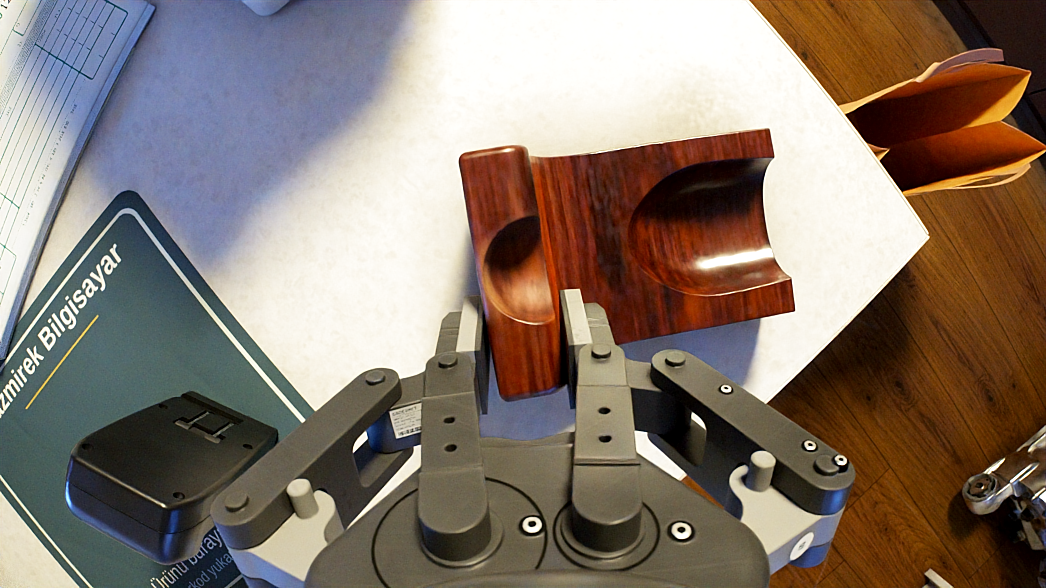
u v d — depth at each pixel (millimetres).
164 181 249
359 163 250
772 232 256
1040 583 1015
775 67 249
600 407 123
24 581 269
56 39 233
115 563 267
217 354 257
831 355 1019
